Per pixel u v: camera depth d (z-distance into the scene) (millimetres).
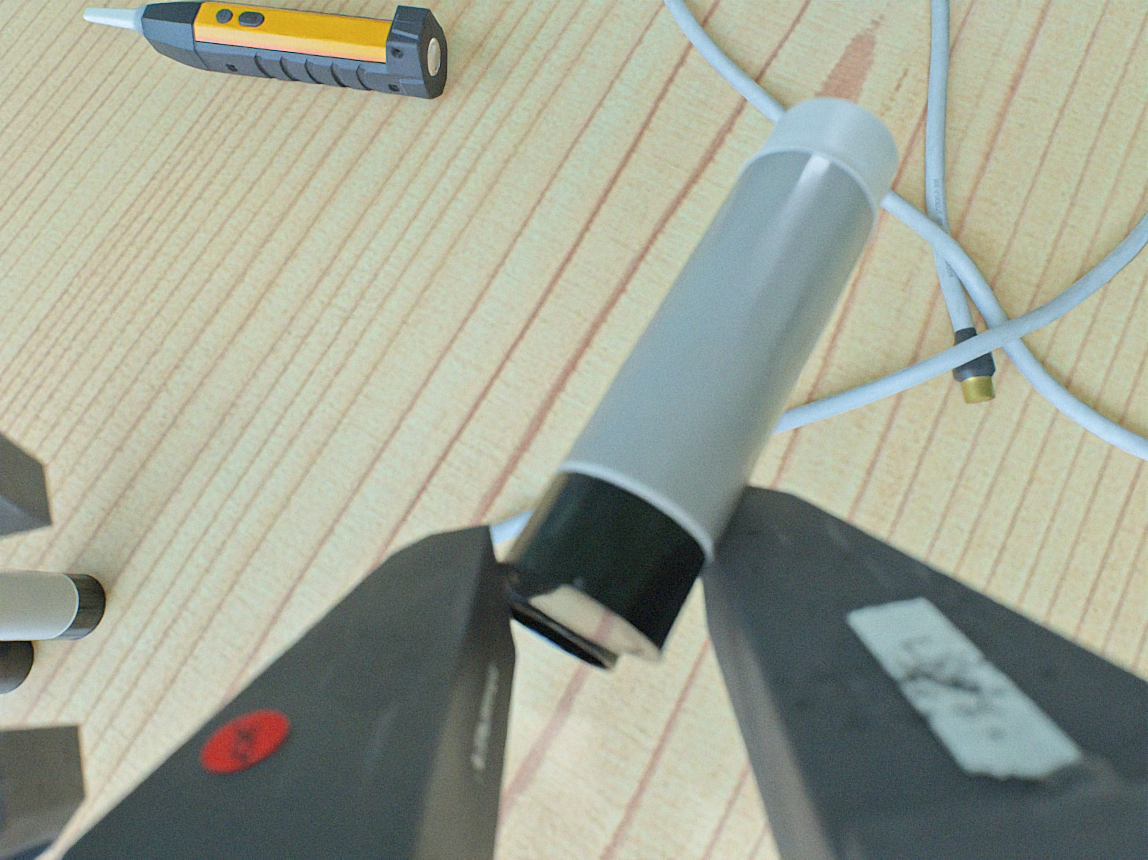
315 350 307
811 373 291
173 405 305
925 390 286
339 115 336
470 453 292
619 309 303
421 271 313
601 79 331
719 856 250
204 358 310
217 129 338
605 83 330
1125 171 303
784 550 96
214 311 315
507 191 320
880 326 294
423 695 79
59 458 303
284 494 292
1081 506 271
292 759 72
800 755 62
